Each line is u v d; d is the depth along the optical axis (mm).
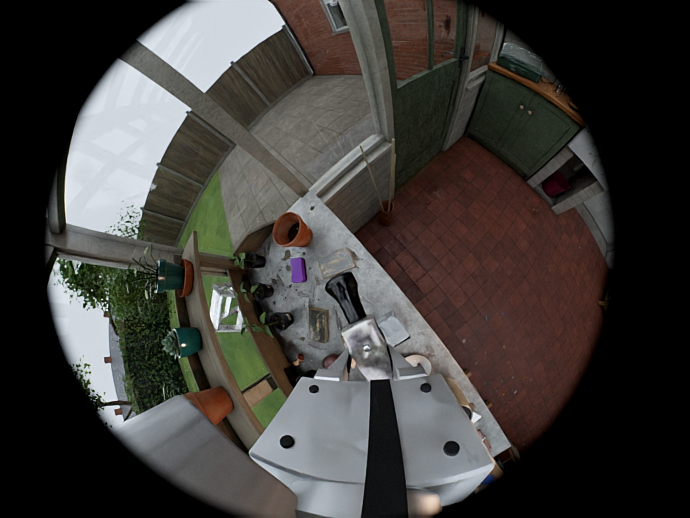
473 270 931
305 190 675
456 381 265
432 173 1211
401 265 1209
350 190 853
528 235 701
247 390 347
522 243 730
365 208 1161
